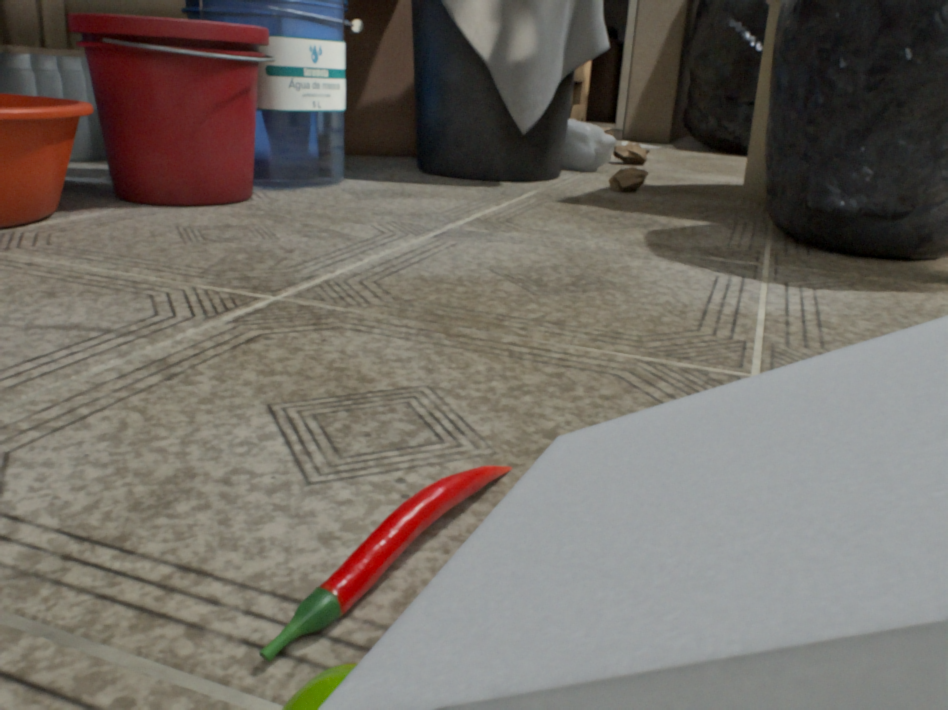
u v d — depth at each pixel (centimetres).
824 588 11.1
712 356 49.5
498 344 49.5
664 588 13.1
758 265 75.7
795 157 82.1
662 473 19.6
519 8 111.1
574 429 38.1
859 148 75.6
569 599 14.2
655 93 218.3
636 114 221.7
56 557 26.4
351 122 147.8
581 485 21.5
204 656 22.4
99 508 29.4
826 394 21.0
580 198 112.1
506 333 51.8
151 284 58.3
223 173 89.8
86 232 73.9
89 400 38.4
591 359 47.8
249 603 24.7
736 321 57.2
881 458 15.0
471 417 38.8
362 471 33.1
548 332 52.4
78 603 24.3
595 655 11.8
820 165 78.4
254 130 93.9
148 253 67.4
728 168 164.2
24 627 23.3
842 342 53.7
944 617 9.4
